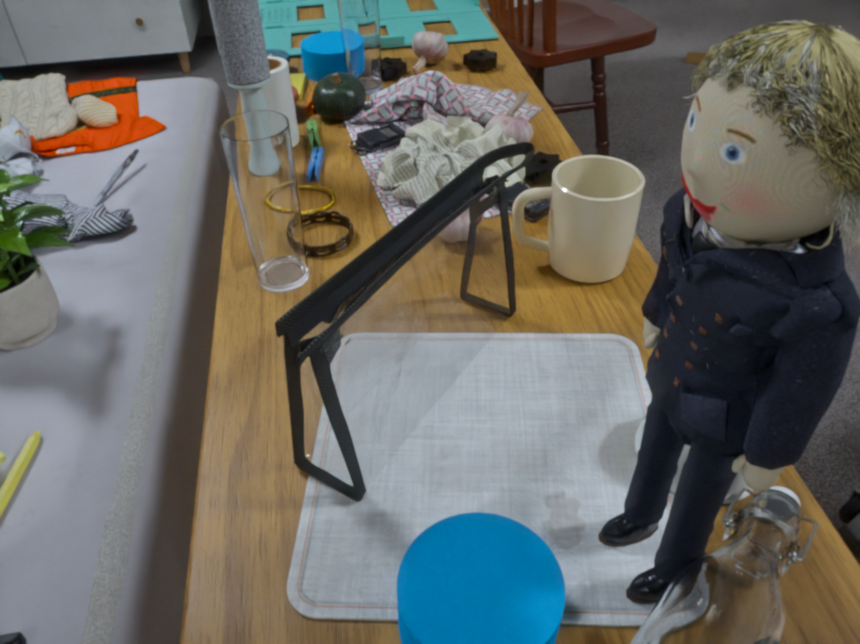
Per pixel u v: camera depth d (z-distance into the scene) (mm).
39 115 1331
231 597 459
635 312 658
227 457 544
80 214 1090
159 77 3044
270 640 437
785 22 265
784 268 273
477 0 1303
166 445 799
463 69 1102
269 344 639
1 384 839
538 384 589
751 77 253
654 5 3554
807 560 466
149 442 781
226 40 754
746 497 504
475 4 1307
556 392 581
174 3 2829
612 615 439
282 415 575
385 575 464
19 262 862
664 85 2829
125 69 3124
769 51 253
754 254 281
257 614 449
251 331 654
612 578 458
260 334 650
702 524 390
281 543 487
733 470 336
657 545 474
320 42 1086
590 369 600
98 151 1278
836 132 237
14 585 644
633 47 2040
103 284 980
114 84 1487
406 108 945
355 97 949
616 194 697
